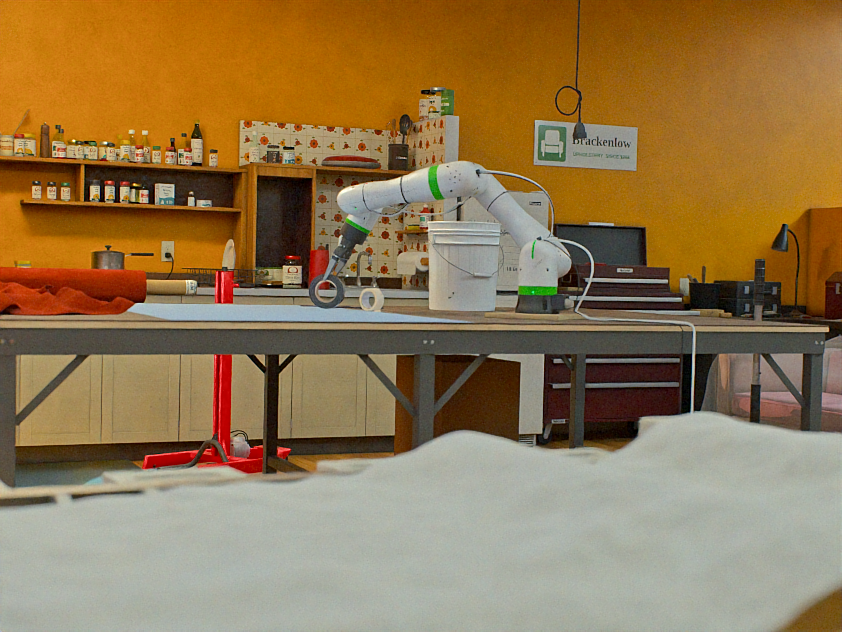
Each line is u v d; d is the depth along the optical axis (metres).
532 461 2.062
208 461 6.776
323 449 7.315
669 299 8.155
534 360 7.667
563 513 1.837
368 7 7.867
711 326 4.400
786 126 9.078
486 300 5.321
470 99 8.150
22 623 1.248
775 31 9.008
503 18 8.213
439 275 5.315
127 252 7.377
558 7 8.359
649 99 8.646
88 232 7.291
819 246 9.080
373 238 7.928
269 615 1.320
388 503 2.013
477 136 8.179
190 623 1.289
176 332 3.710
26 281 5.034
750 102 8.955
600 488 1.878
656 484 1.827
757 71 8.966
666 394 8.216
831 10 9.182
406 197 4.742
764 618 1.416
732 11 8.867
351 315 4.387
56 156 7.046
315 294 5.002
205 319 3.770
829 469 2.110
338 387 7.266
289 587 1.402
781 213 9.093
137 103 7.364
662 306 8.177
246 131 7.598
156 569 1.575
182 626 1.278
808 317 8.501
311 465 6.891
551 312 4.541
